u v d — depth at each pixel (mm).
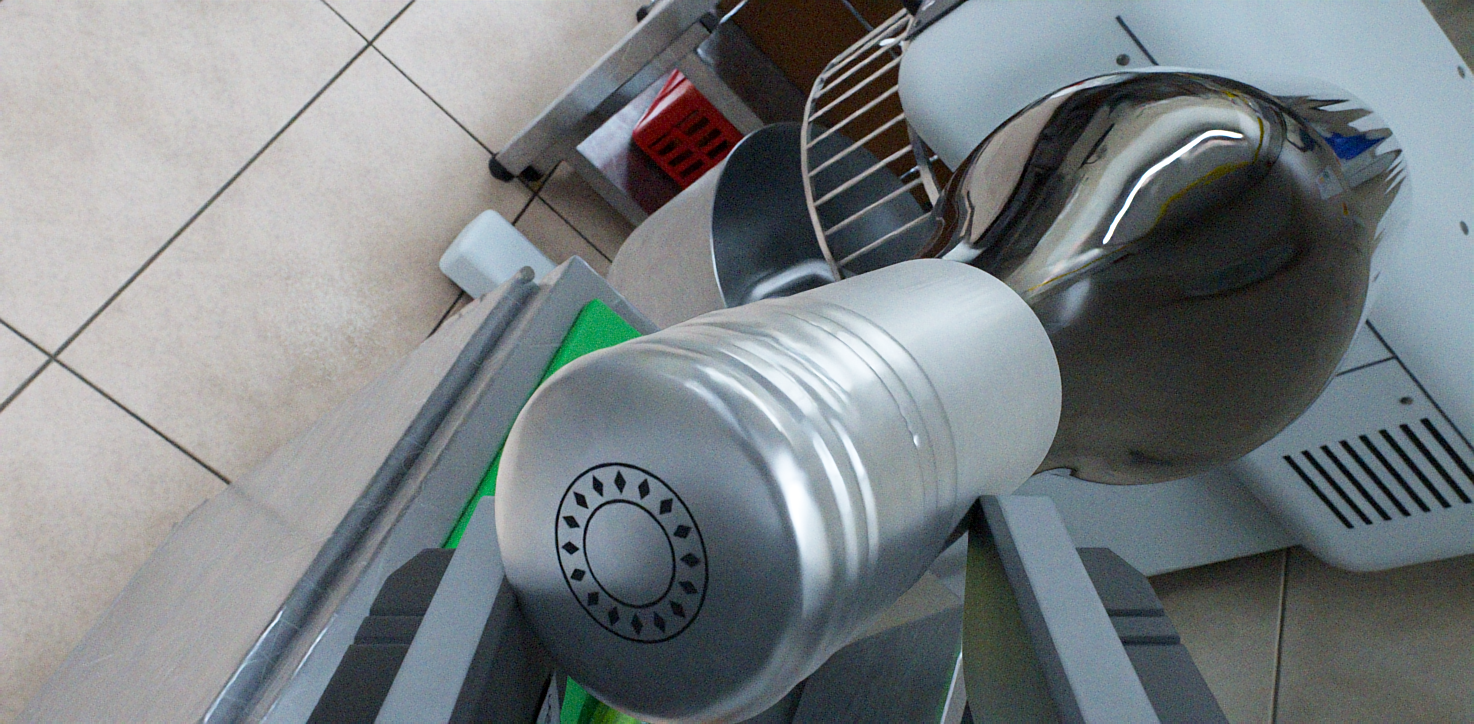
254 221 1513
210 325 1436
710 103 1689
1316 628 1038
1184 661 95
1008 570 101
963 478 108
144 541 1316
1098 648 90
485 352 680
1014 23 735
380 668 95
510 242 1617
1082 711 83
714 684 88
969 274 132
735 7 1564
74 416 1311
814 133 1197
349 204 1606
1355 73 752
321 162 1599
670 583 88
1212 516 1057
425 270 1648
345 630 537
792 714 683
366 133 1657
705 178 1132
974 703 116
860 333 104
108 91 1448
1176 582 1191
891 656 636
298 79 1617
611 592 91
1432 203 767
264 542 724
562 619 94
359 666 95
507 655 94
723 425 84
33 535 1251
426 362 735
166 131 1478
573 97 1605
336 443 781
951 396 108
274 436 1443
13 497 1250
